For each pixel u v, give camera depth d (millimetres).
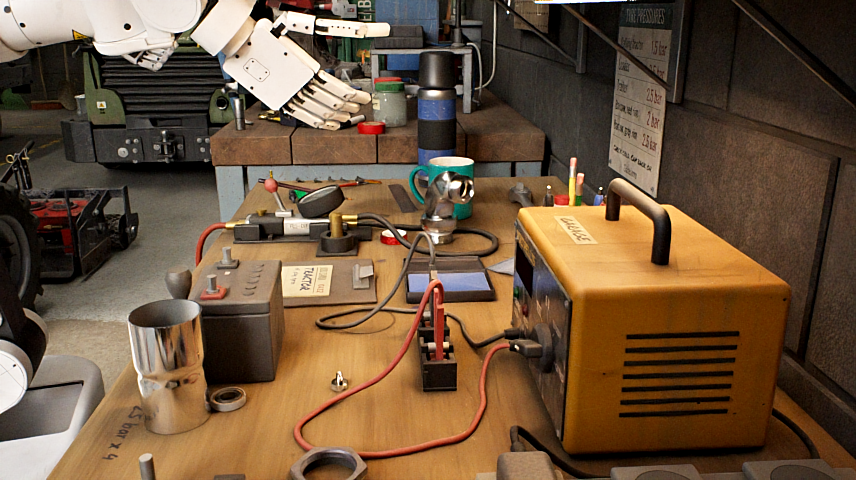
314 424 606
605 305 506
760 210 715
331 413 623
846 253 584
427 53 1331
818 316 624
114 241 3555
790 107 659
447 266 969
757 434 549
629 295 506
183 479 536
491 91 2453
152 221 3890
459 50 1792
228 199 1563
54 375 1492
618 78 1119
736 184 762
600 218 675
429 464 553
